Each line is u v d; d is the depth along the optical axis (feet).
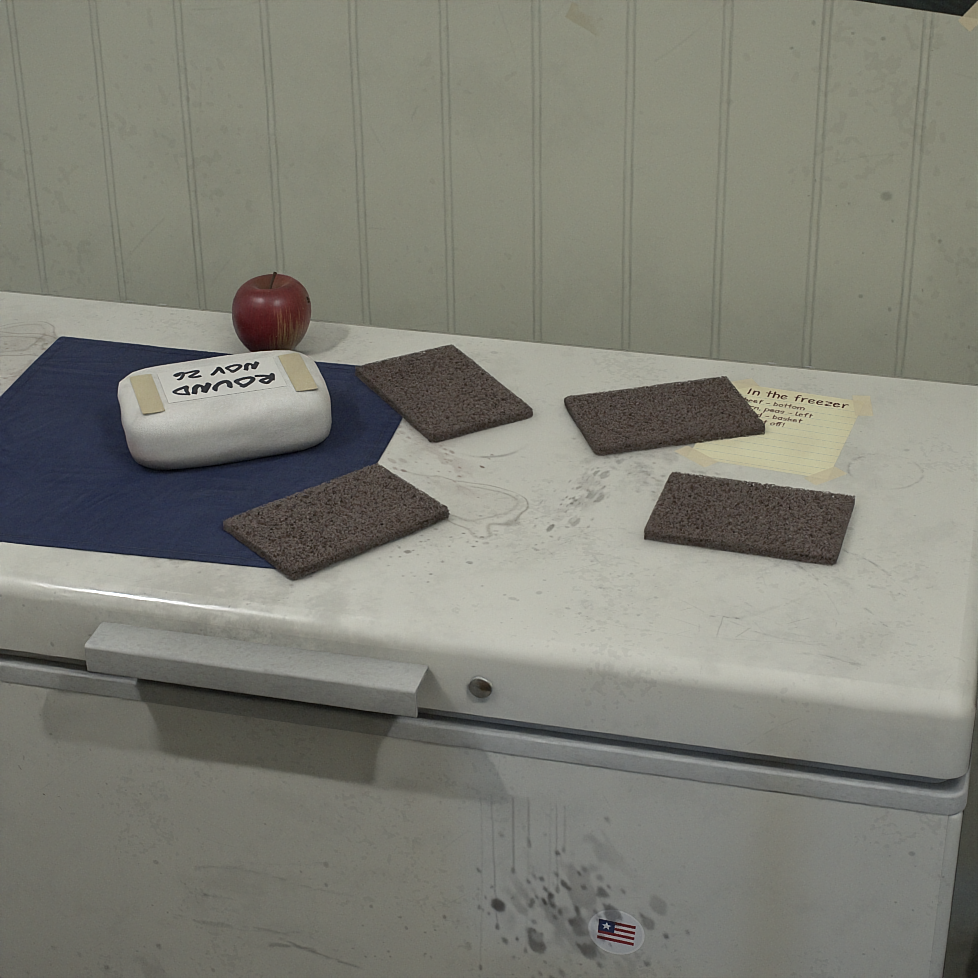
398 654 5.090
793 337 6.640
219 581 5.280
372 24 6.496
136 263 7.118
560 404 6.116
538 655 5.003
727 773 5.009
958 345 6.513
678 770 5.041
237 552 5.395
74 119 6.915
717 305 6.654
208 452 5.737
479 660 5.038
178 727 5.376
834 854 5.046
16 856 5.747
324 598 5.203
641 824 5.149
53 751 5.526
